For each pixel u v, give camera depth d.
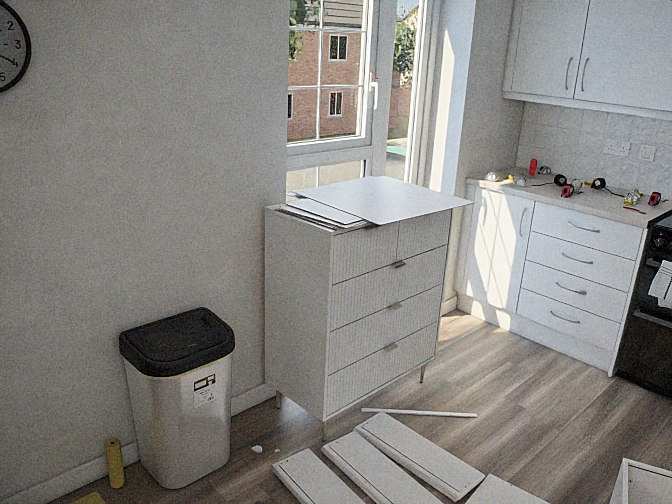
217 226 2.303
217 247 2.333
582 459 2.467
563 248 3.140
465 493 2.213
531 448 2.525
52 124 1.753
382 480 2.253
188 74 2.026
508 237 3.377
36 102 1.702
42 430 2.015
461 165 3.413
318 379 2.359
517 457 2.466
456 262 3.691
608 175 3.436
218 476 2.278
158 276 2.177
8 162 1.695
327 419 2.419
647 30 2.832
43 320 1.908
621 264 2.925
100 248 1.980
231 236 2.367
